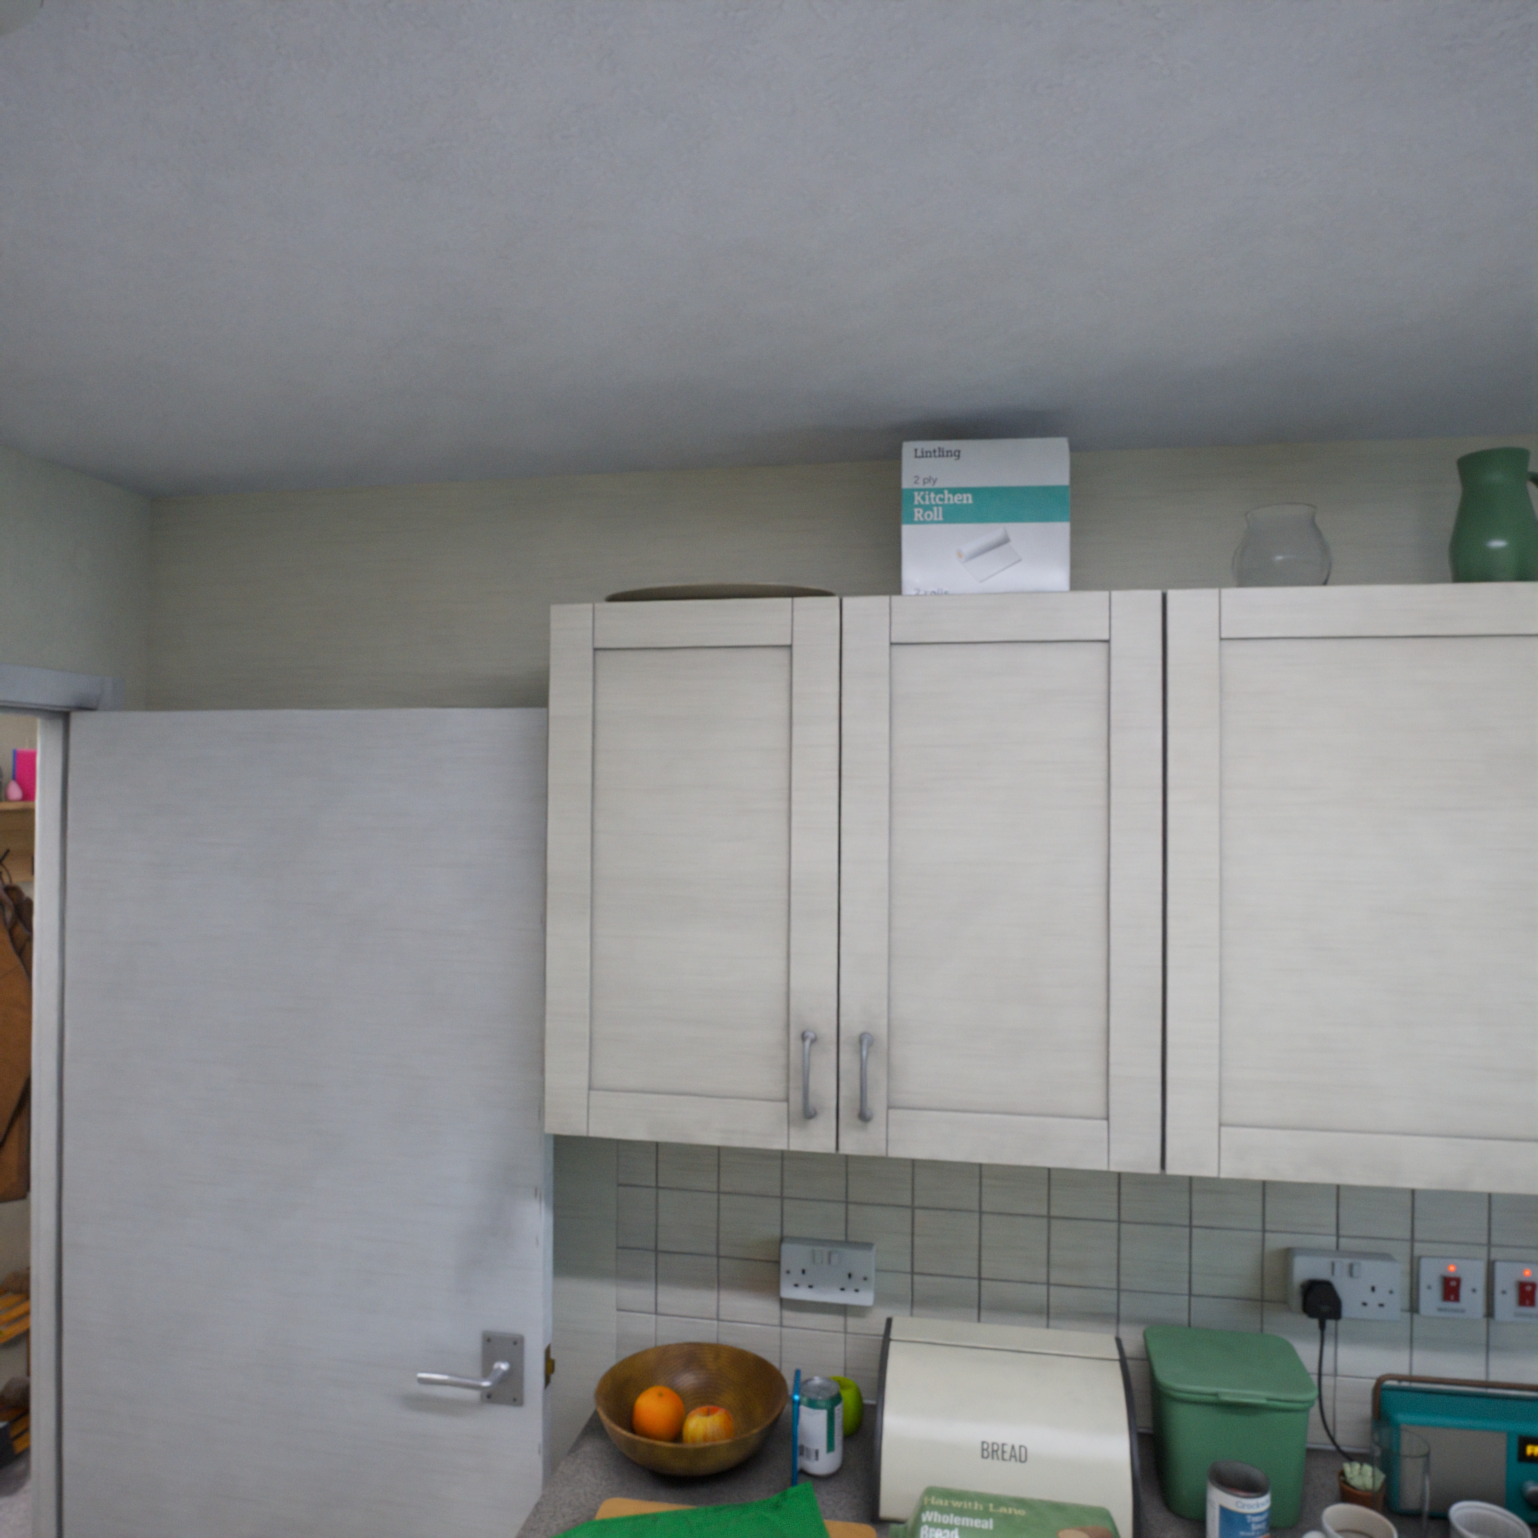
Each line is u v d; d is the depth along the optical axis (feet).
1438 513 5.224
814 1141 4.646
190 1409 5.682
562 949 4.872
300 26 2.455
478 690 6.107
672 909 4.808
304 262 3.585
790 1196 5.721
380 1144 5.515
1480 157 2.913
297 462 5.813
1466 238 3.347
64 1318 5.835
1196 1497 4.682
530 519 6.075
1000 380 4.594
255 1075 5.653
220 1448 5.645
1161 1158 4.456
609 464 5.833
